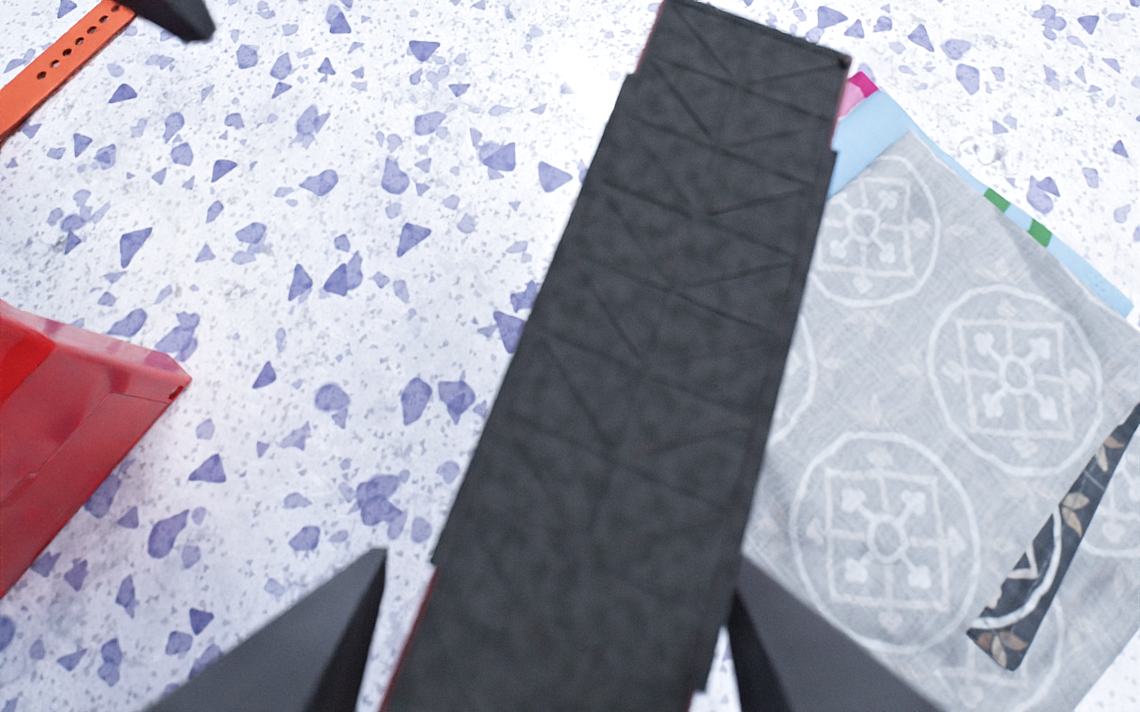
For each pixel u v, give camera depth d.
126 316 0.265
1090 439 0.225
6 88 0.311
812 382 0.232
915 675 0.200
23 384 0.187
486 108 0.306
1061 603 0.210
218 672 0.078
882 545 0.211
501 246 0.275
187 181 0.292
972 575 0.208
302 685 0.077
